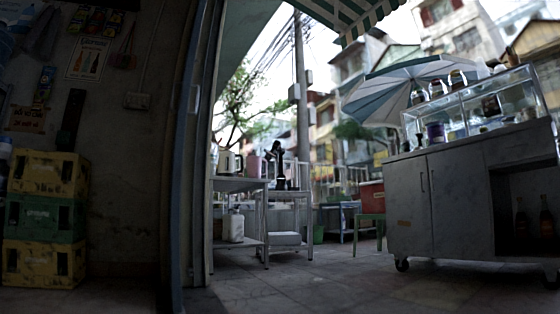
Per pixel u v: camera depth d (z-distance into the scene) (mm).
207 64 1623
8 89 1049
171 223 962
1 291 677
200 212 1417
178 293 907
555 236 997
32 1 1189
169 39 1759
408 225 1452
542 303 618
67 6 1342
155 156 1569
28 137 1127
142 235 1422
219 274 1619
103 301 879
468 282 1059
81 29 1394
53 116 1236
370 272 1579
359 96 3281
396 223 1540
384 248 2479
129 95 1510
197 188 1438
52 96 1244
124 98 1492
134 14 1632
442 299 921
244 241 1937
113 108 1466
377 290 1192
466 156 1153
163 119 1641
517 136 905
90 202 1289
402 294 1079
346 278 1486
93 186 1318
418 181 1427
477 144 1099
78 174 1104
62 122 1254
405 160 1532
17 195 865
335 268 1781
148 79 1628
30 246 856
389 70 2385
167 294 1116
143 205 1466
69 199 1017
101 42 1468
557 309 544
